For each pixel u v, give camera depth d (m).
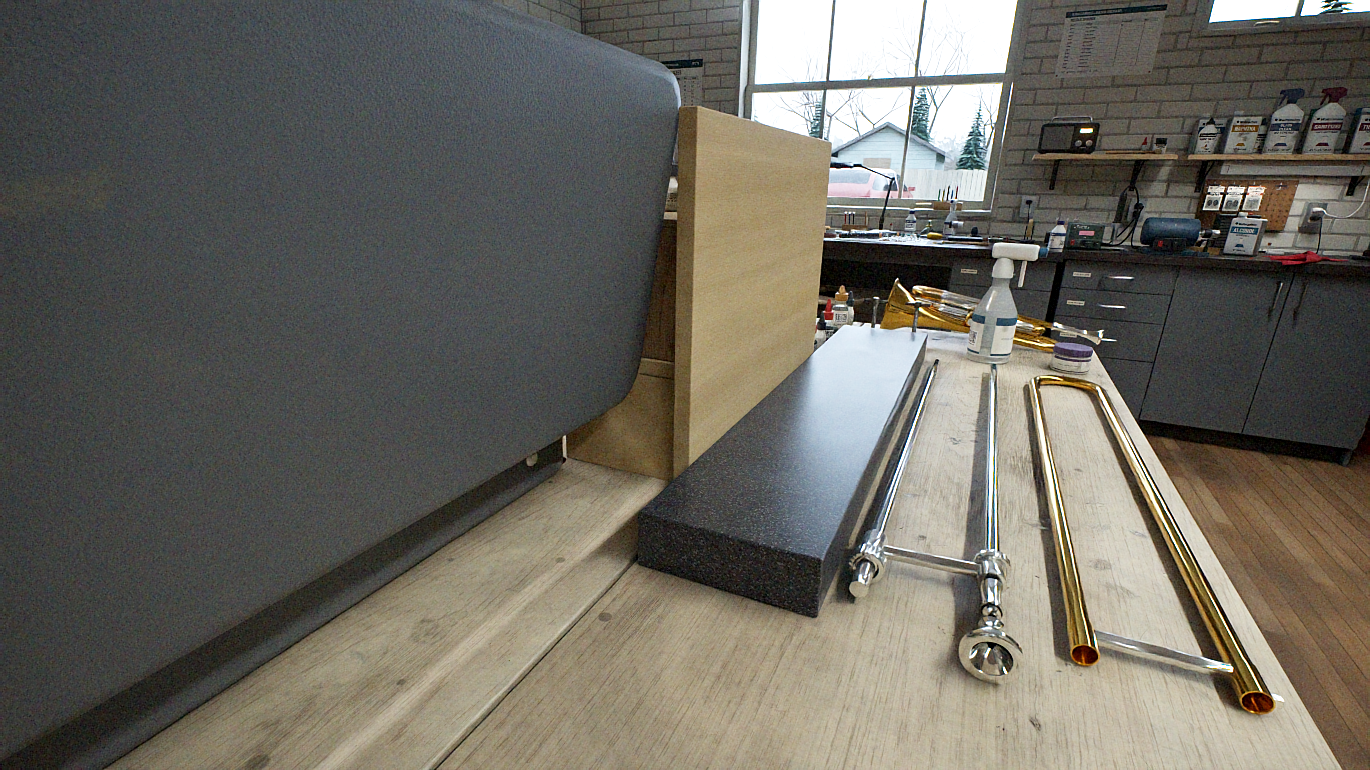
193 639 0.281
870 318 4.032
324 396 0.301
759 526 0.487
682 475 0.569
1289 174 2.857
